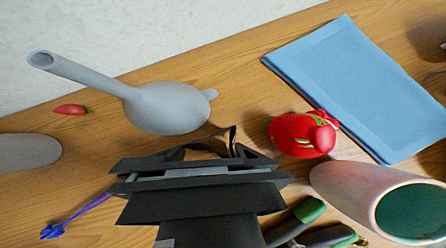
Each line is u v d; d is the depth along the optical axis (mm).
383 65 174
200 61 175
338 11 180
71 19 97
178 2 113
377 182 104
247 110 179
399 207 131
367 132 175
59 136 171
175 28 137
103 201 165
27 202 172
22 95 149
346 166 136
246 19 161
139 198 65
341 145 185
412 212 123
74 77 59
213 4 127
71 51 121
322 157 185
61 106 148
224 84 177
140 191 68
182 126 156
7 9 81
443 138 190
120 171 78
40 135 162
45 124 170
